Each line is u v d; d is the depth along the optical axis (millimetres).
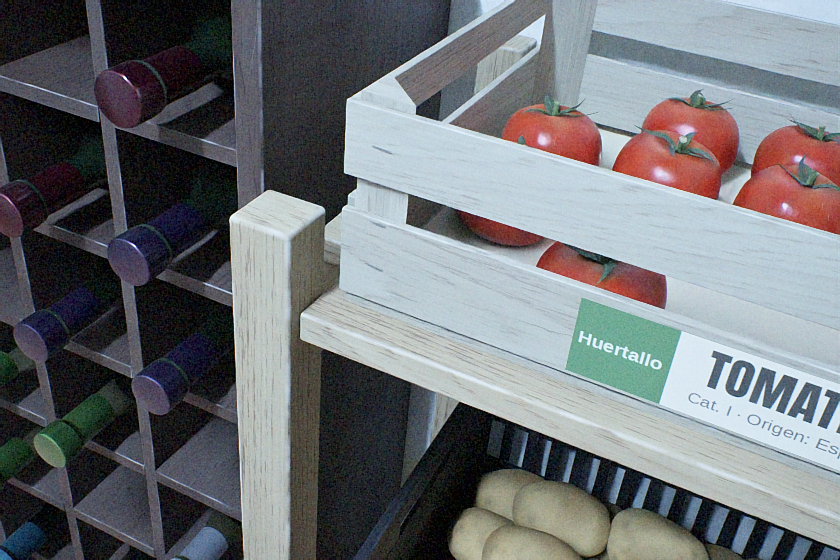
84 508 848
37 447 716
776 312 483
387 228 427
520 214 389
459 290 425
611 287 408
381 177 414
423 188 406
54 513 916
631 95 647
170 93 513
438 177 399
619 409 415
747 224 344
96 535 899
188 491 742
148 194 628
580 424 408
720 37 600
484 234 506
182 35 607
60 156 690
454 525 795
